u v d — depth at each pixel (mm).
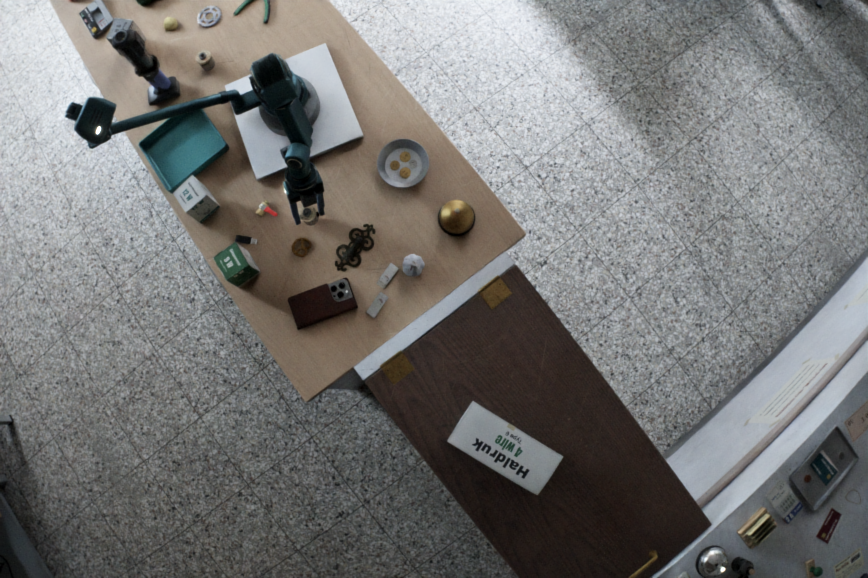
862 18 2722
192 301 2615
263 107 1667
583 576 1571
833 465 1557
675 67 2697
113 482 2520
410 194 1741
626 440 1617
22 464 2538
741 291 2554
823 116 2651
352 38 1810
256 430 2537
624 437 1618
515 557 1584
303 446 2524
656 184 2626
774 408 1970
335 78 1774
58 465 2534
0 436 2557
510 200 2633
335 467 2509
